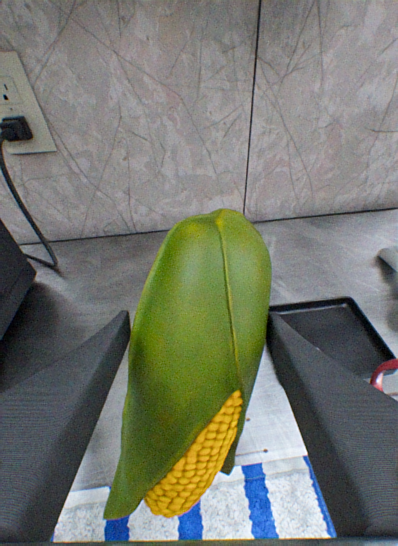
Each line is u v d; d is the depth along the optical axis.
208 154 0.418
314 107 0.391
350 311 0.341
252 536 0.191
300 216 0.524
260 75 0.355
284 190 0.480
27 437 0.058
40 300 0.378
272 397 0.267
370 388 0.074
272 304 0.359
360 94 0.387
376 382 0.242
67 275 0.417
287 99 0.379
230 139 0.406
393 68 0.369
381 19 0.331
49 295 0.385
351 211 0.532
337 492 0.057
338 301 0.346
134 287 0.392
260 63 0.346
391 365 0.216
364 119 0.412
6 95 0.330
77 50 0.314
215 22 0.313
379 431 0.061
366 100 0.393
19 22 0.292
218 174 0.443
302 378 0.078
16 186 0.413
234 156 0.425
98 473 0.225
